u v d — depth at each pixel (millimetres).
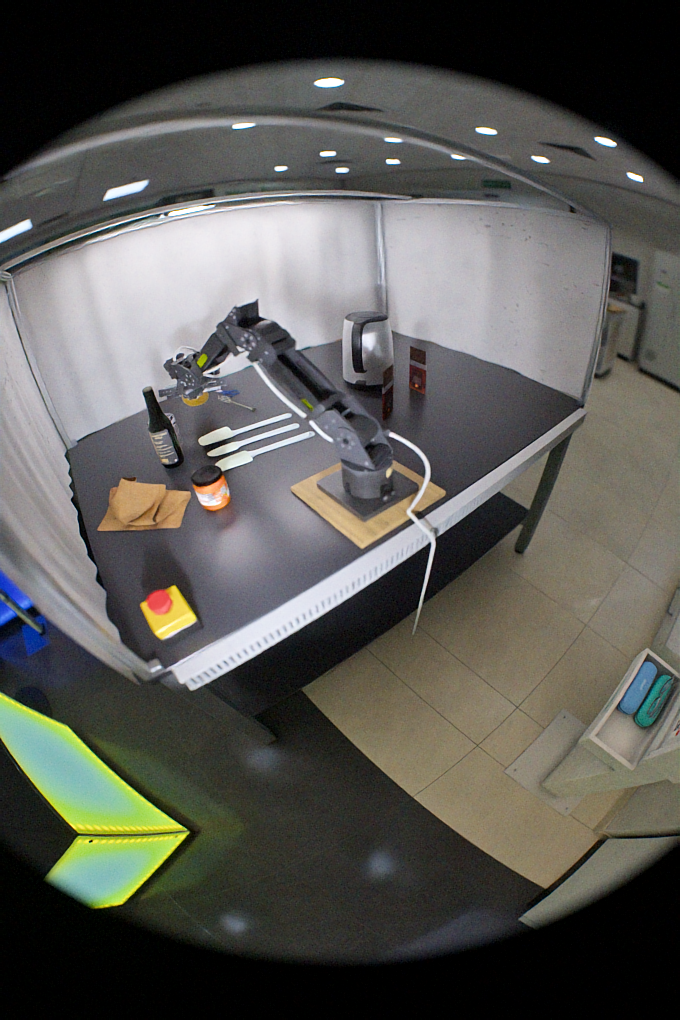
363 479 697
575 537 1676
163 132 1323
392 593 1278
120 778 890
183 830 747
